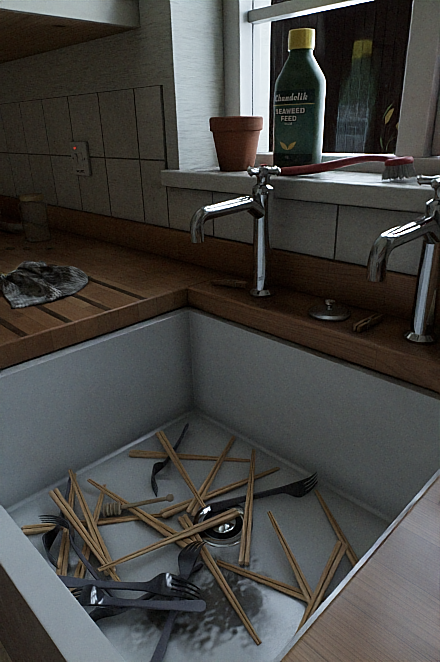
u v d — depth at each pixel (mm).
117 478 823
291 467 839
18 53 1289
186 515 731
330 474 786
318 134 860
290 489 769
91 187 1305
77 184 1353
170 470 839
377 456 707
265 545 685
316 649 284
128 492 791
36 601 363
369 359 681
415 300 660
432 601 311
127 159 1154
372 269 525
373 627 296
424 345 665
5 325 769
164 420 959
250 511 725
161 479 818
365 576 329
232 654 545
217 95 1062
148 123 1059
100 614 583
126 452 888
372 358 677
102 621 585
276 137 897
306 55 824
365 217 757
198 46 992
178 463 821
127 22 974
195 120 1038
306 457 815
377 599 313
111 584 606
